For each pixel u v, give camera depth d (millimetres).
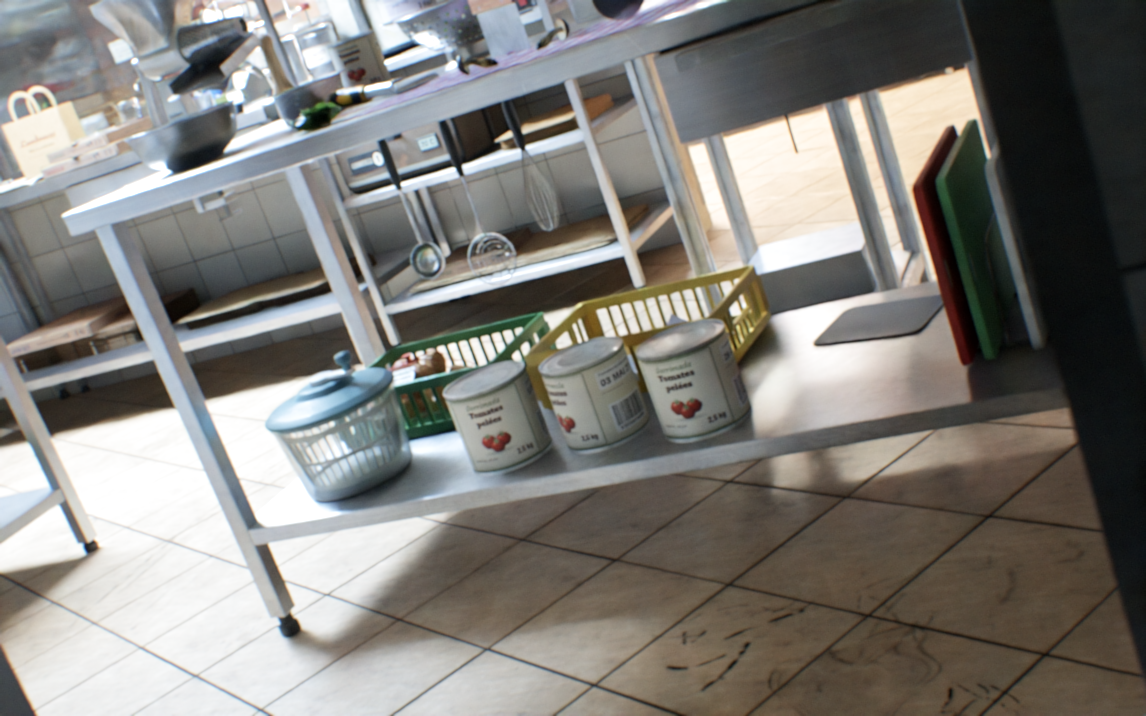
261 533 2703
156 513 3925
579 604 2475
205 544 3515
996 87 703
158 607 3200
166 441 4693
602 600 2459
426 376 2957
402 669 2472
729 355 2344
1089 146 699
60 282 5905
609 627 2354
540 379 2742
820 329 2672
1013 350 2244
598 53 2071
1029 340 2243
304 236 5393
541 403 2766
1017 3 686
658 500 2792
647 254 4870
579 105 4195
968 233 2206
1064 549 2098
